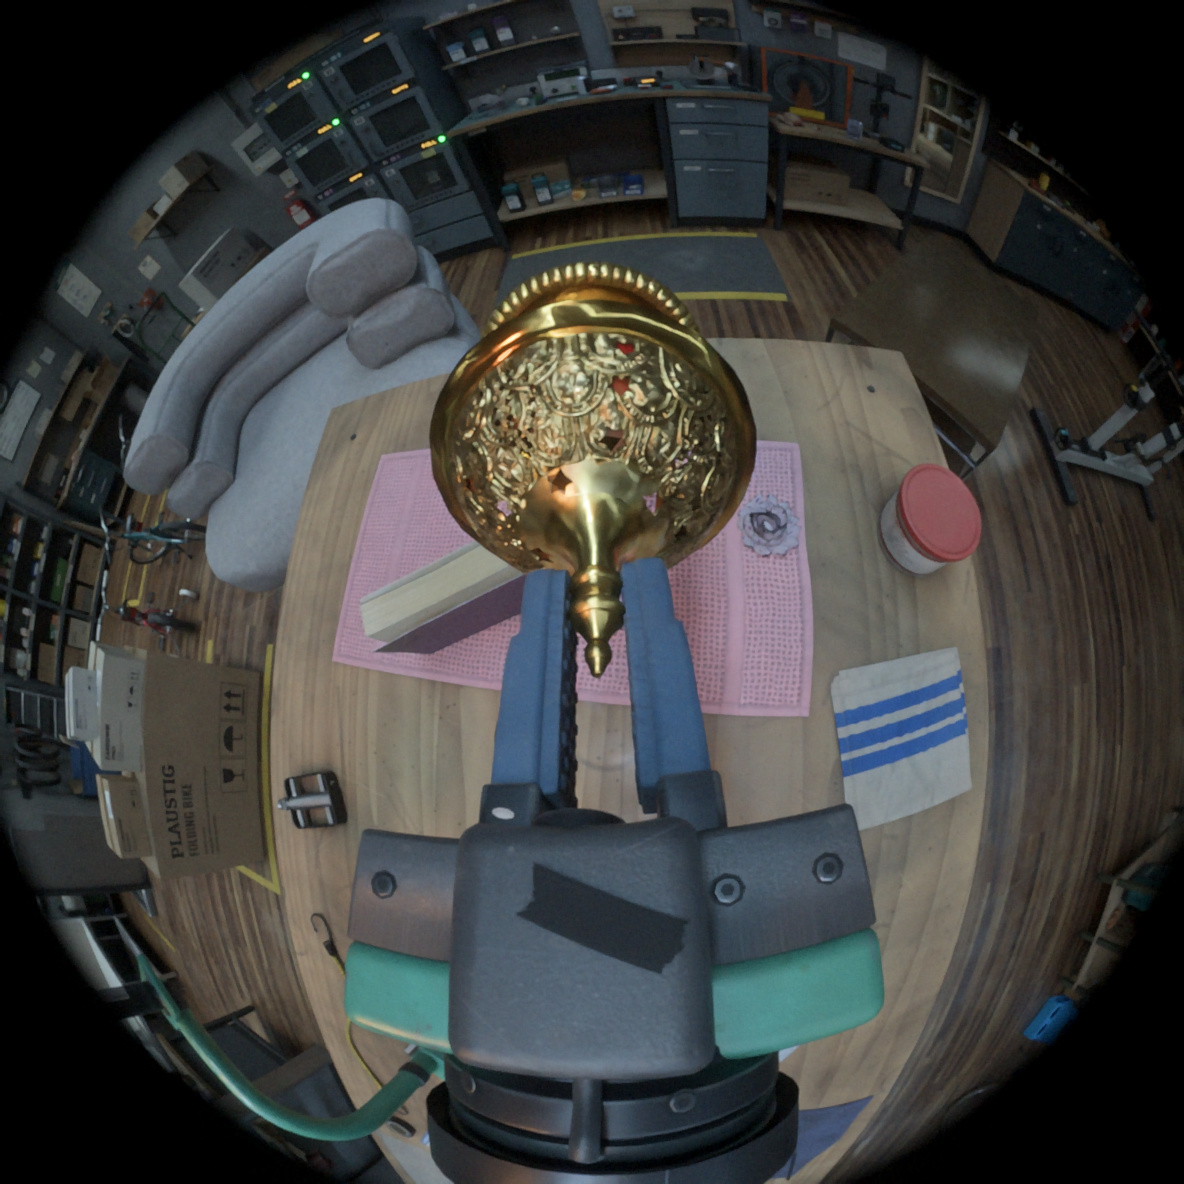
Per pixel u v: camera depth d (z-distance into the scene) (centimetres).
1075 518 102.1
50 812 68.5
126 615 134.7
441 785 41.4
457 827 40.0
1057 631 96.9
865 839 32.4
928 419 40.9
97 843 108.2
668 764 6.8
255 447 110.7
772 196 151.0
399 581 35.1
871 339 90.4
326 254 65.4
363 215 68.3
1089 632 91.5
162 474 84.5
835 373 44.6
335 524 52.6
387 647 35.0
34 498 132.2
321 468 56.2
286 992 112.8
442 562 35.0
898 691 35.0
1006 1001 55.4
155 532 157.1
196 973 120.3
